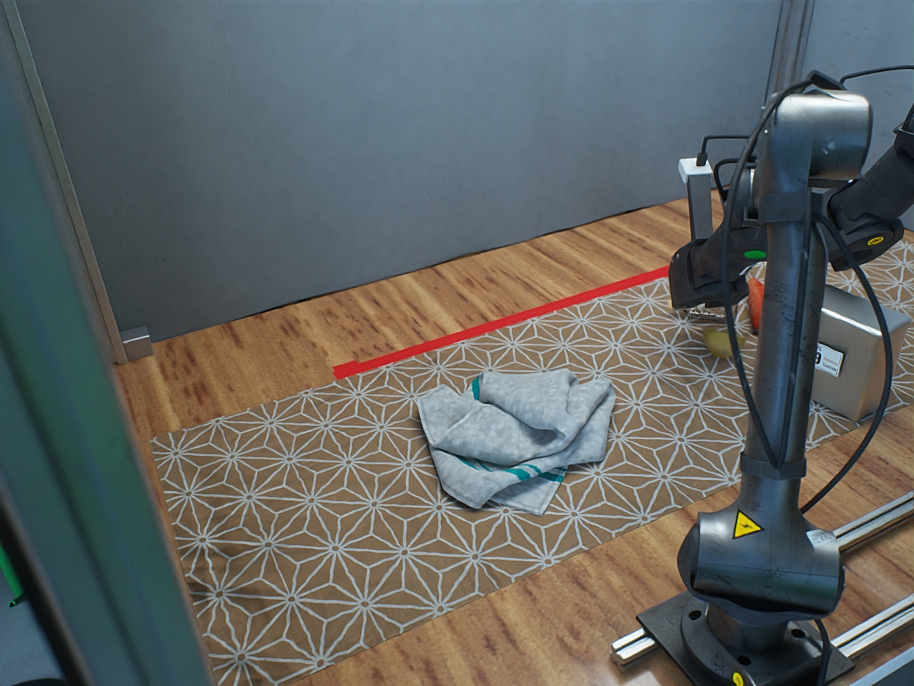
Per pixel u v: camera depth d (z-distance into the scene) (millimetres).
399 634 765
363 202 1313
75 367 242
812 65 1541
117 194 1131
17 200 213
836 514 868
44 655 1605
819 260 614
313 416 1067
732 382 1083
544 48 1332
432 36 1235
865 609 762
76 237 1096
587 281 1352
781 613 640
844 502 883
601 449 950
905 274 1313
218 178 1184
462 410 998
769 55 1569
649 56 1441
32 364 245
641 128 1512
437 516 896
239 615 793
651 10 1397
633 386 1087
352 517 902
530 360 1154
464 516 894
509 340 1204
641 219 1557
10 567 267
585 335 1204
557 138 1434
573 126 1436
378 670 733
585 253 1443
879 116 1445
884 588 782
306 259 1320
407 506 912
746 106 1606
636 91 1466
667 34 1432
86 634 291
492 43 1285
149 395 1130
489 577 818
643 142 1529
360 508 913
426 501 917
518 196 1446
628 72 1436
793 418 624
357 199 1306
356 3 1158
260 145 1194
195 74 1102
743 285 1018
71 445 263
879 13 1397
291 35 1141
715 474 931
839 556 630
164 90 1092
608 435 1001
